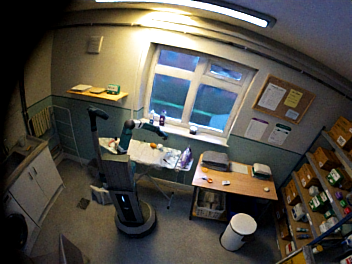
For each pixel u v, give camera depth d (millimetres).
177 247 1719
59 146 1246
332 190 1753
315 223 1807
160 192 2197
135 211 1323
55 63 566
